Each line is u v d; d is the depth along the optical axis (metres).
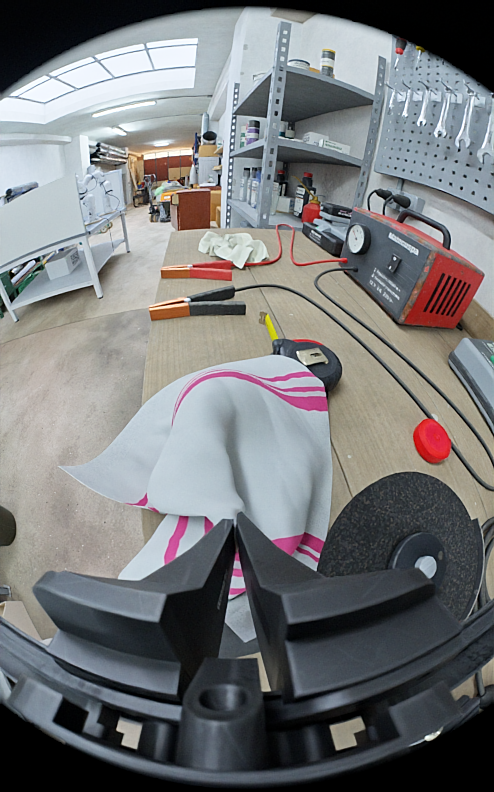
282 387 0.219
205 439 0.119
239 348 0.281
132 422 0.210
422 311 0.318
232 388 0.161
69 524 0.833
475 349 0.246
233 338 0.291
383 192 0.468
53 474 0.966
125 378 1.392
